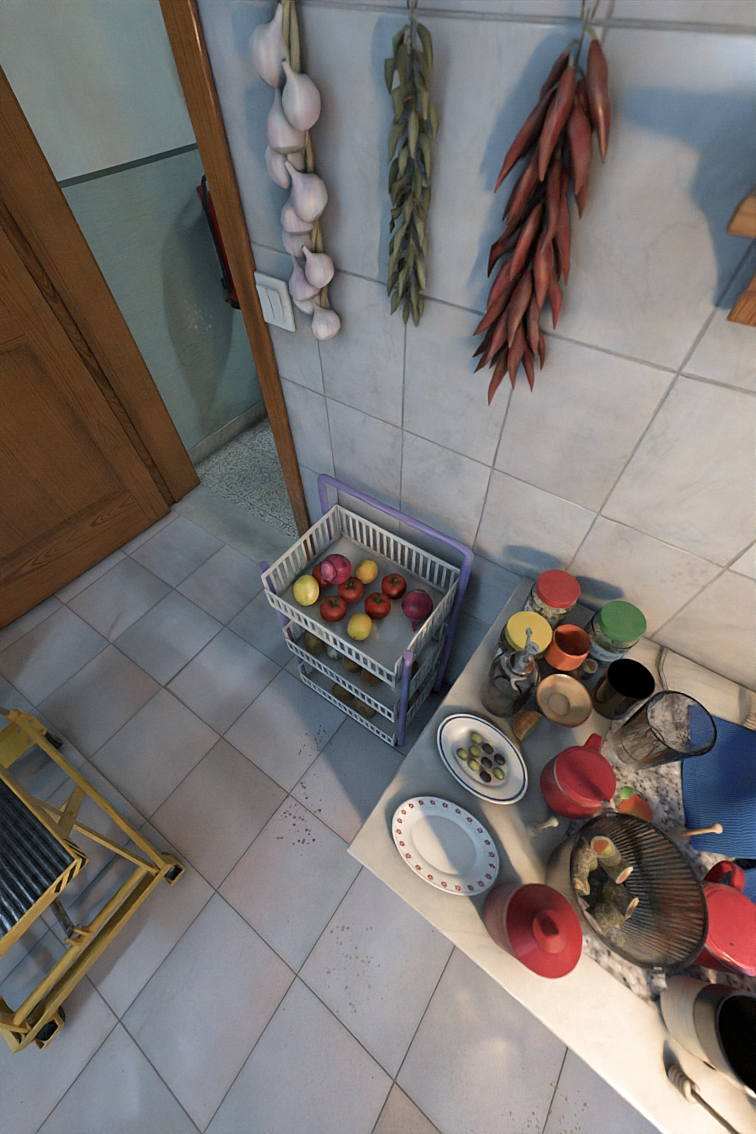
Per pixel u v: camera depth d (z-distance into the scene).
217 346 2.133
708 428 0.571
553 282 0.539
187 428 2.214
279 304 0.830
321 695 1.634
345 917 1.265
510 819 0.707
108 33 1.376
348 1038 1.133
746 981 0.601
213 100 0.651
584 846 0.618
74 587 1.914
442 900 0.649
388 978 1.193
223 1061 1.116
